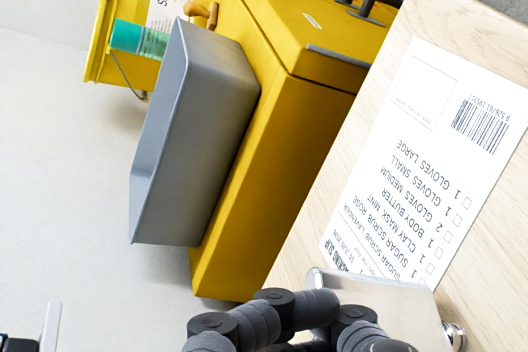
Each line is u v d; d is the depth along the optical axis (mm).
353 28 969
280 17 815
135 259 969
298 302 269
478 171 438
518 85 417
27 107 1277
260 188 815
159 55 1055
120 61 1207
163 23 1209
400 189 531
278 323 259
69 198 1046
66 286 856
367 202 581
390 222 535
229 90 780
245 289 927
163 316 878
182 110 778
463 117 468
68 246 934
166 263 990
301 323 268
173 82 994
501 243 403
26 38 1611
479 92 456
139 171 1081
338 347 268
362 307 287
